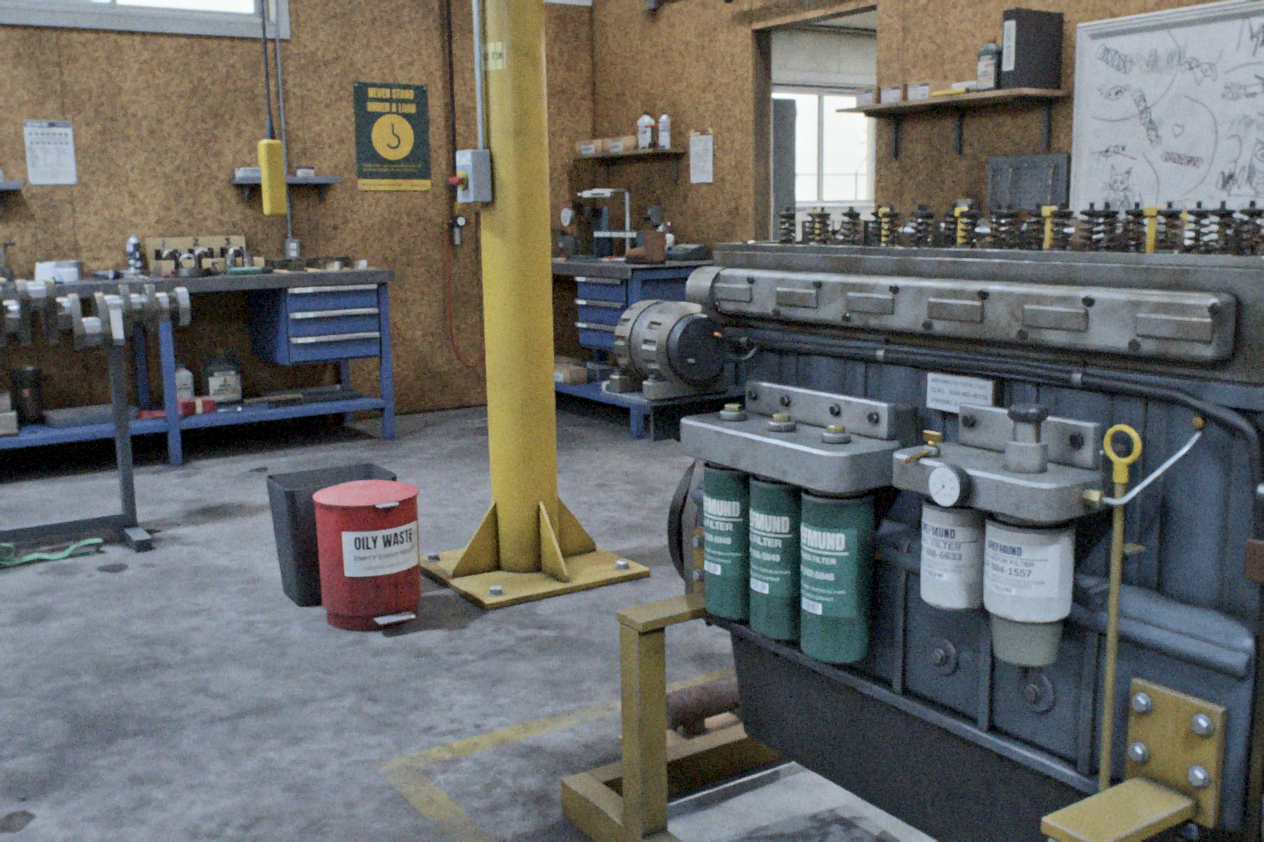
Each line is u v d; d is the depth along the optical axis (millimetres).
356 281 6238
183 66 6360
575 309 7847
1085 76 4673
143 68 6256
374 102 6940
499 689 3094
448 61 7154
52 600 3874
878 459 1787
